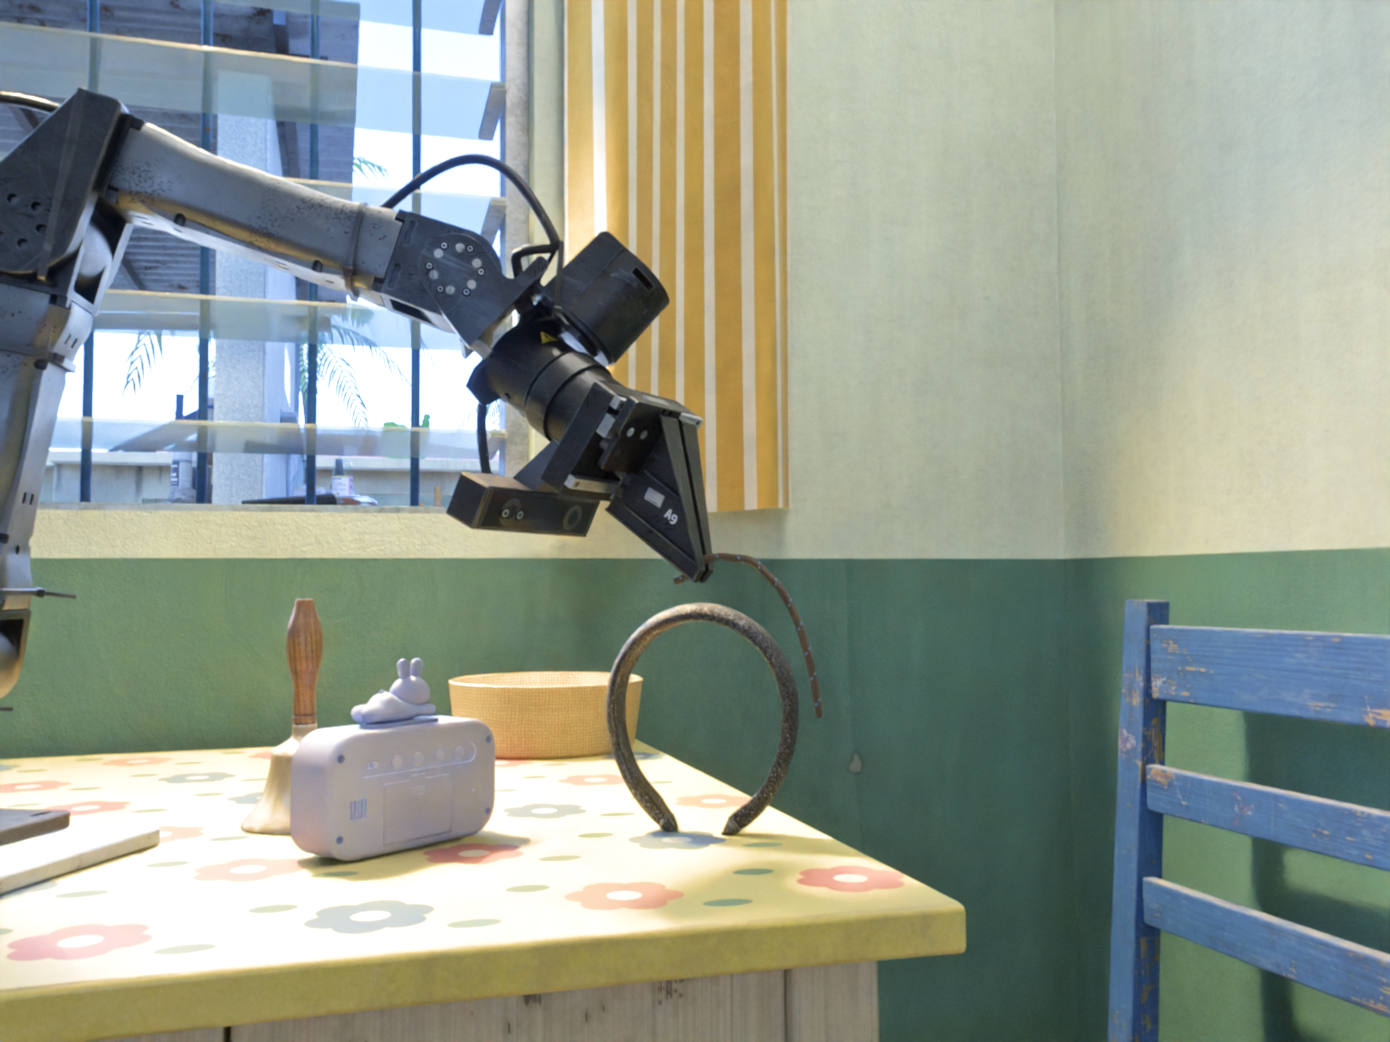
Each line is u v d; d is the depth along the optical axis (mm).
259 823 852
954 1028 1542
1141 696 1262
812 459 1538
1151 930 1245
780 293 1478
